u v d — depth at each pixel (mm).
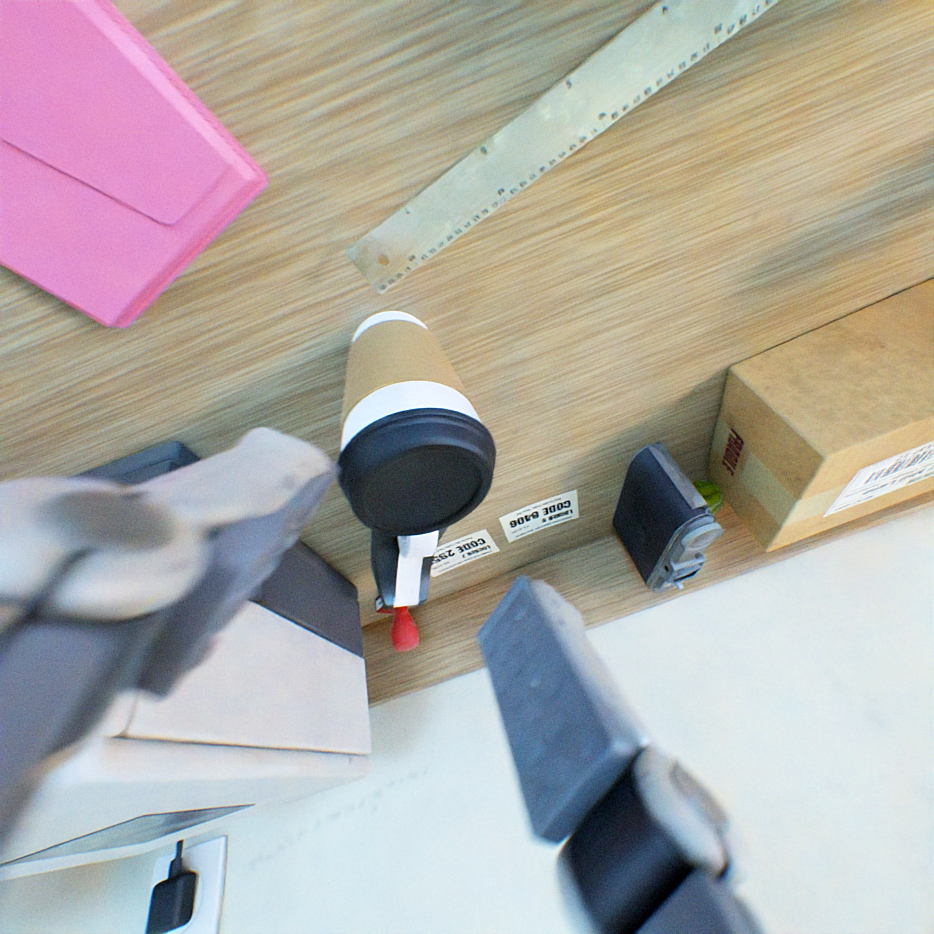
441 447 147
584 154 183
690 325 276
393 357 173
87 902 448
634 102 172
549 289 229
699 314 271
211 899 414
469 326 233
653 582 409
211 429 241
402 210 180
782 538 358
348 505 326
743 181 211
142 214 154
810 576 447
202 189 152
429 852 398
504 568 492
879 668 390
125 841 250
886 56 185
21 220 146
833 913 316
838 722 376
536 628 64
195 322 194
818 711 384
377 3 135
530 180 184
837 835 338
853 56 182
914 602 411
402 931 372
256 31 133
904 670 384
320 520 332
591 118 173
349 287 200
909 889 313
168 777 166
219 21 129
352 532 356
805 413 276
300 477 51
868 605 420
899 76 193
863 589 428
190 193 152
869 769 354
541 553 488
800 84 184
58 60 122
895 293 305
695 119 184
